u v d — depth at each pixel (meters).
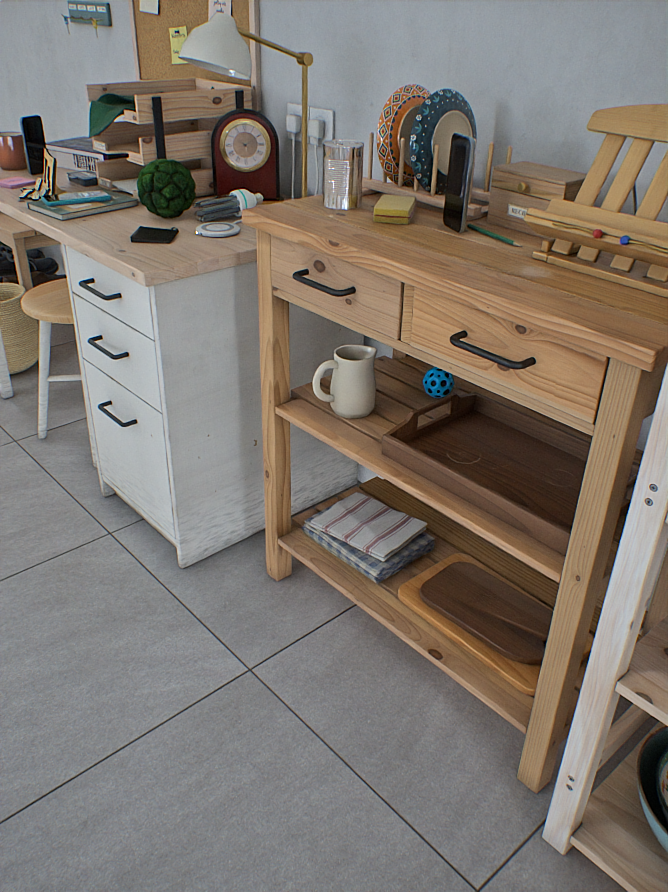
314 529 1.740
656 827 1.154
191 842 1.269
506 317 1.041
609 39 1.285
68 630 1.674
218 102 1.902
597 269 1.116
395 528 1.710
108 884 1.207
